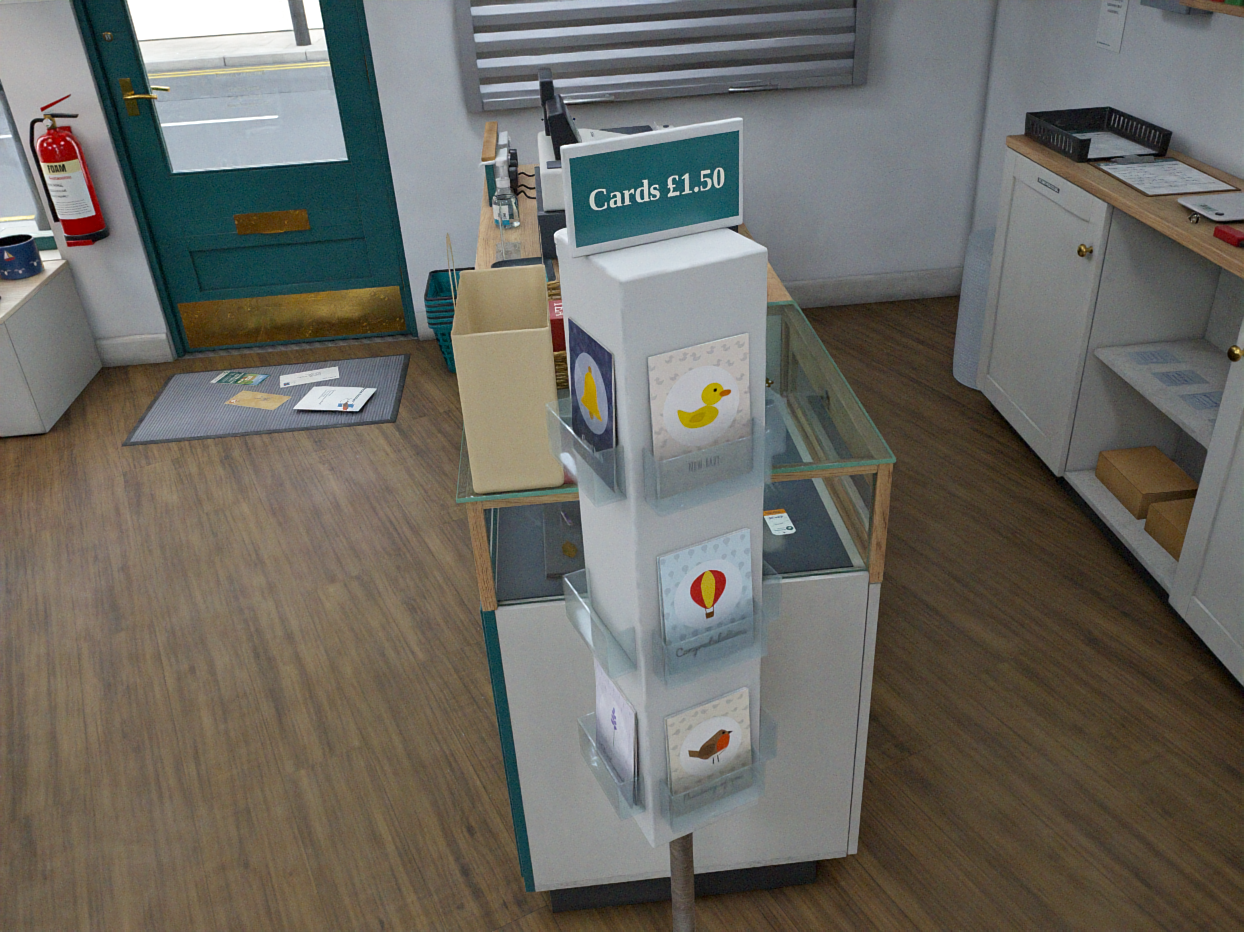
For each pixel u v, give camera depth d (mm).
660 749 1175
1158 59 2867
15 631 2712
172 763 2273
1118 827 1995
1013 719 2254
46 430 3704
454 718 2348
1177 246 2621
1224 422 2171
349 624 2664
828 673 1639
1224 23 2580
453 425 3591
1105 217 2566
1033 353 3038
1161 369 2614
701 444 996
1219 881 1882
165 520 3150
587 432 1047
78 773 2262
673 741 1168
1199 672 2350
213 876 2007
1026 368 3093
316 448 3499
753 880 1902
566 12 3645
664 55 3738
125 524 3142
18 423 3657
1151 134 2932
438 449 3447
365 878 1985
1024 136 3041
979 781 2111
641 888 1885
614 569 1105
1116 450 2867
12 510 3249
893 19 3819
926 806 2063
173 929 1910
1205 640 2308
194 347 4254
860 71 3817
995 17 3848
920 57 3895
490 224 2497
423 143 3886
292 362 4136
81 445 3608
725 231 984
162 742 2330
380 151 3935
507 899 1928
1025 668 2391
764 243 4203
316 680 2484
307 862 2024
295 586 2820
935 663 2421
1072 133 3022
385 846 2048
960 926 1831
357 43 3740
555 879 1822
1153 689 2311
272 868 2016
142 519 3162
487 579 1489
